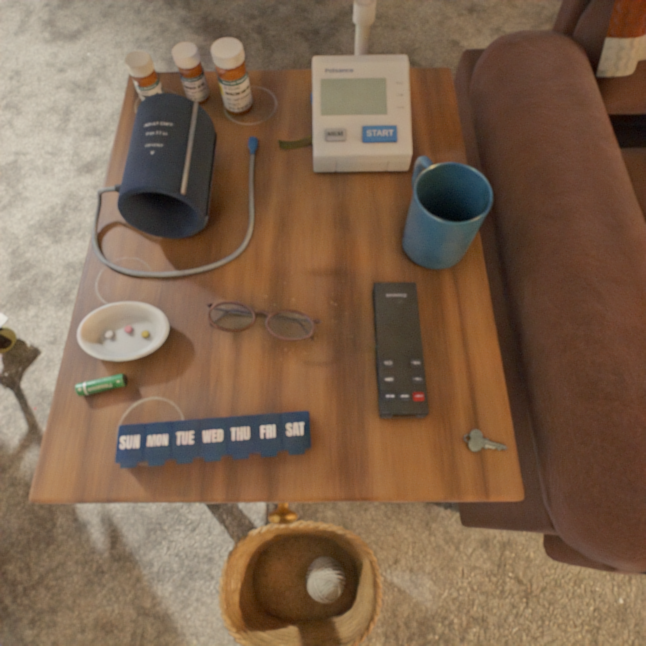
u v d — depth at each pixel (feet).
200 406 1.559
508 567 3.129
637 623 2.991
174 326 1.680
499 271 2.271
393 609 3.041
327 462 1.479
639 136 3.261
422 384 1.506
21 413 3.610
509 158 1.989
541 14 5.456
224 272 1.769
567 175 1.832
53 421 1.546
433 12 5.507
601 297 1.613
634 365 1.510
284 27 5.435
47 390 3.682
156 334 1.648
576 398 1.527
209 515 3.291
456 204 1.734
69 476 1.473
